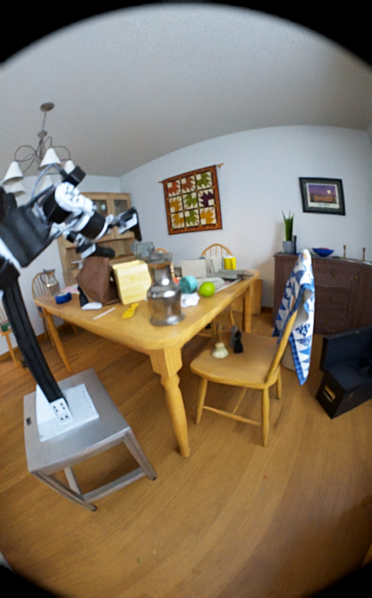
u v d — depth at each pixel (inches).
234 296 31.18
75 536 12.91
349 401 30.64
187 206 96.33
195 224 98.12
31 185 67.84
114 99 33.00
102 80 21.51
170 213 103.82
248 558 10.29
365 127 25.21
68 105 27.57
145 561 10.96
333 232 62.25
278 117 45.43
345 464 20.70
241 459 30.15
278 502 19.42
